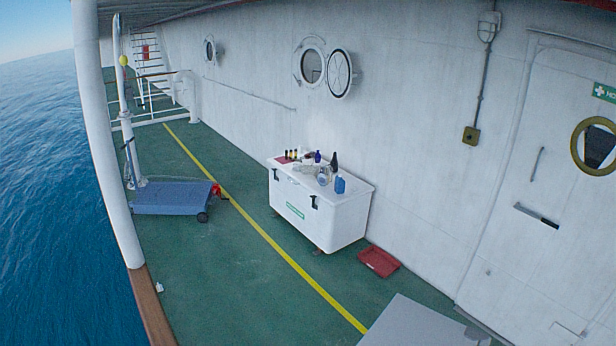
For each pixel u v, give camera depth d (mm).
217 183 3391
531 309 1558
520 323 1632
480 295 1891
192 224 2977
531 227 1516
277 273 2437
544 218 1398
